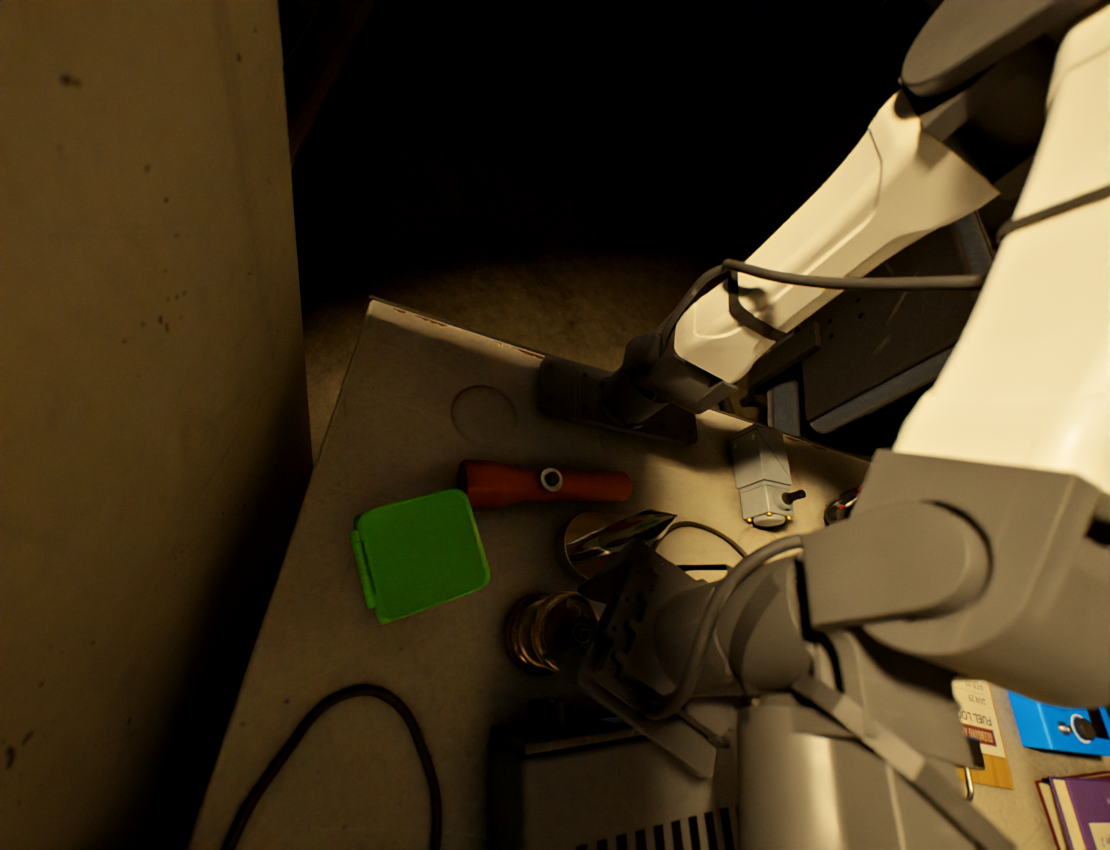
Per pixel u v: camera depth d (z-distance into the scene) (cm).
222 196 21.6
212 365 25.7
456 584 31.8
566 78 214.5
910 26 177.0
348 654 34.1
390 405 42.7
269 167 26.1
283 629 33.1
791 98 208.1
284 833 29.2
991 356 16.0
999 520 13.2
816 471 64.7
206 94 18.1
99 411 16.8
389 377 43.7
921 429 16.4
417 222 146.4
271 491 50.6
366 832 30.8
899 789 14.3
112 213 14.7
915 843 13.7
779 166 228.9
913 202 25.4
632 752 31.6
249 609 56.7
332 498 37.7
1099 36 16.5
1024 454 13.4
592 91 219.7
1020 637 12.4
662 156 223.8
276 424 44.5
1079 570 12.6
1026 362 14.9
